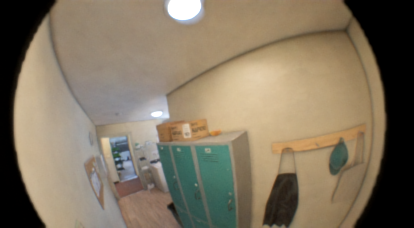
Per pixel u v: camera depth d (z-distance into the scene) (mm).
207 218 744
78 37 159
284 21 314
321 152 399
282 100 601
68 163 308
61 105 299
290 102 563
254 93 736
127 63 569
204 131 939
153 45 498
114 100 1100
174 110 1398
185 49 615
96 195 633
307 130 487
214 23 413
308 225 299
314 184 402
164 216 1721
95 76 516
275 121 652
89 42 238
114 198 1858
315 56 351
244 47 650
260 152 741
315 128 442
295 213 460
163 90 1287
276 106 637
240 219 562
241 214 579
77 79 408
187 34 477
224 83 894
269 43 572
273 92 638
